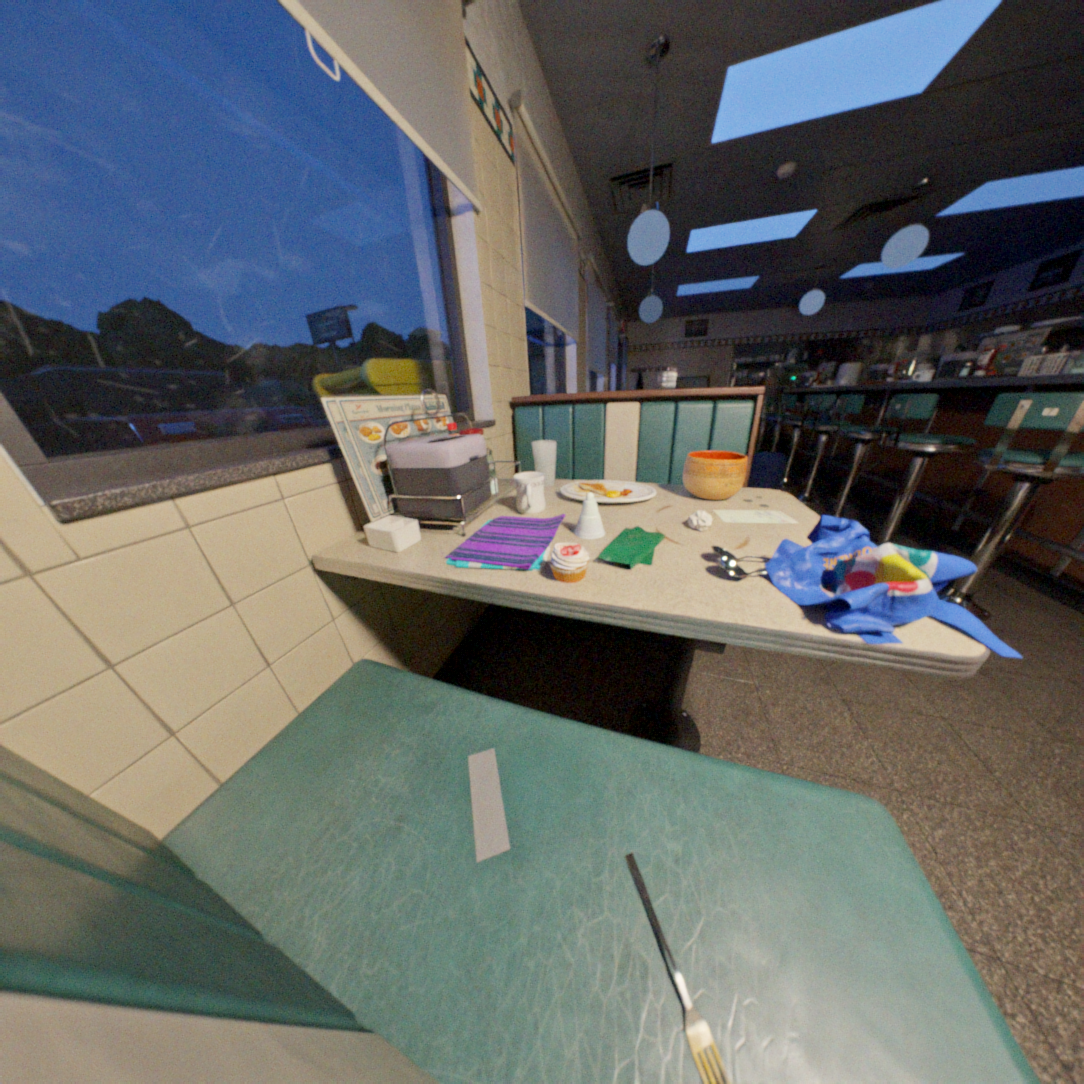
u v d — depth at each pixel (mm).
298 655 645
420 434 845
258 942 286
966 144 1961
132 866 250
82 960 121
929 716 956
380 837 418
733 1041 260
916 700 1012
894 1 1215
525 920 340
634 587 471
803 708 1024
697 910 339
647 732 970
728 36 1353
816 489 3345
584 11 1247
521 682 1212
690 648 791
